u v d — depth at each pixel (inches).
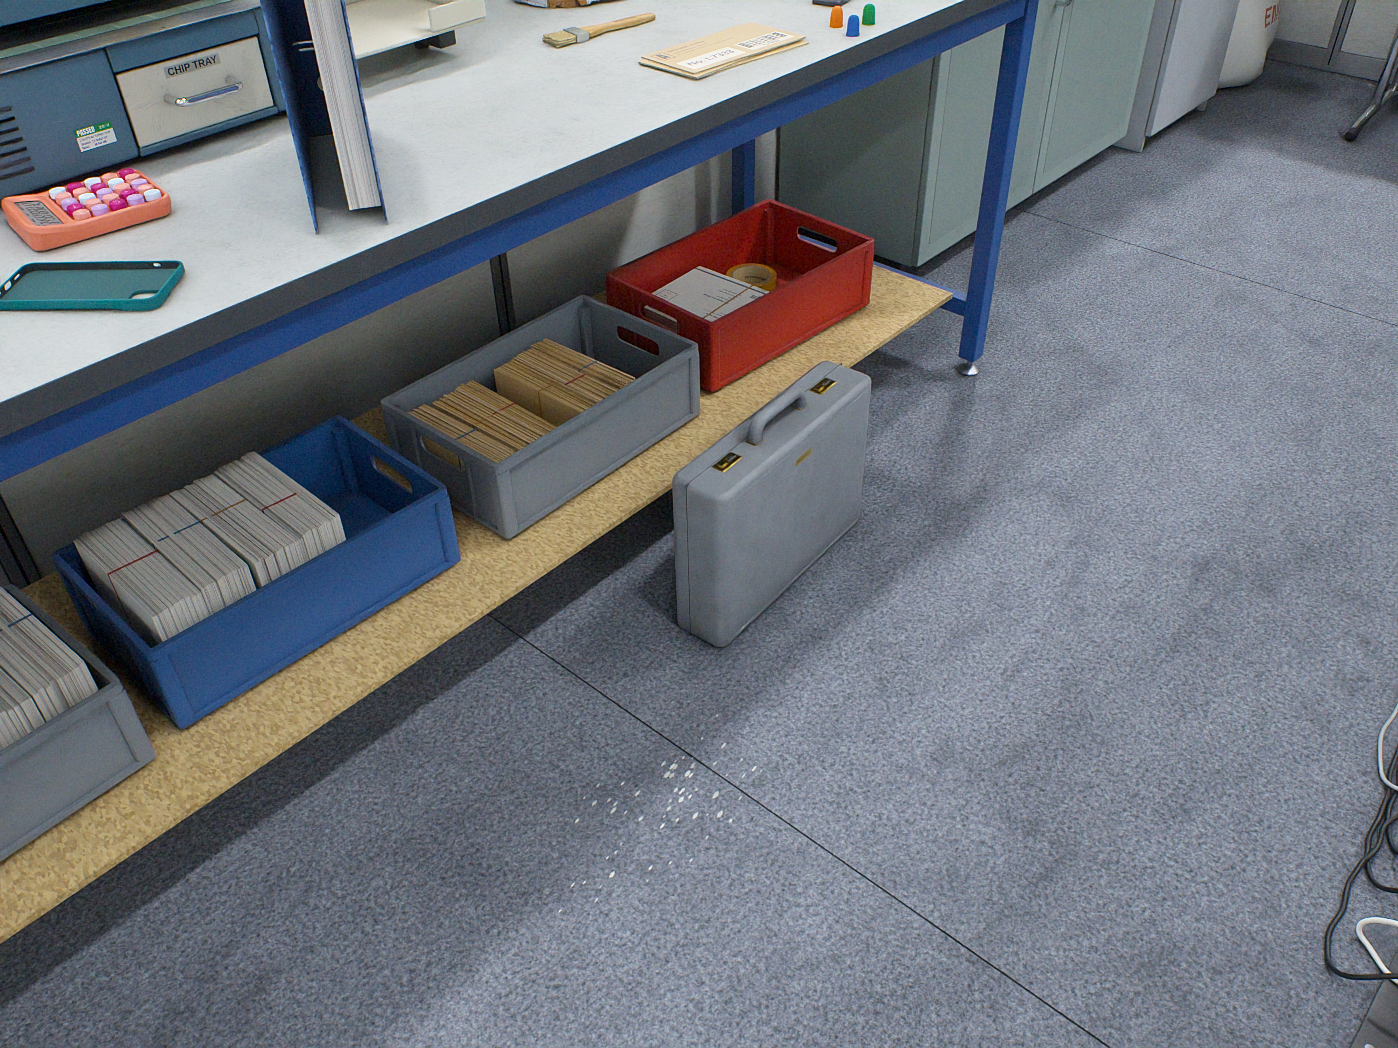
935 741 69.59
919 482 89.15
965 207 112.90
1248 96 151.31
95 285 44.94
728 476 69.50
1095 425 94.62
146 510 65.09
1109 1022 56.09
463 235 50.75
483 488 72.23
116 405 43.54
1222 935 59.52
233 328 44.30
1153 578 80.36
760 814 65.73
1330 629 76.29
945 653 75.17
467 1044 55.76
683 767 68.39
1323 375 99.81
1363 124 139.14
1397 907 60.59
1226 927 59.87
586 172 54.68
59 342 41.91
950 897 61.47
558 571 81.91
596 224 101.23
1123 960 58.55
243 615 61.43
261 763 60.38
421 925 60.69
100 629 64.75
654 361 83.73
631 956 59.15
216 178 53.06
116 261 45.72
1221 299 110.26
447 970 58.72
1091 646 75.45
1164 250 118.21
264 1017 56.96
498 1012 56.97
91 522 77.33
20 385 39.72
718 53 64.47
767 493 71.79
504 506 71.44
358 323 86.76
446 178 52.64
